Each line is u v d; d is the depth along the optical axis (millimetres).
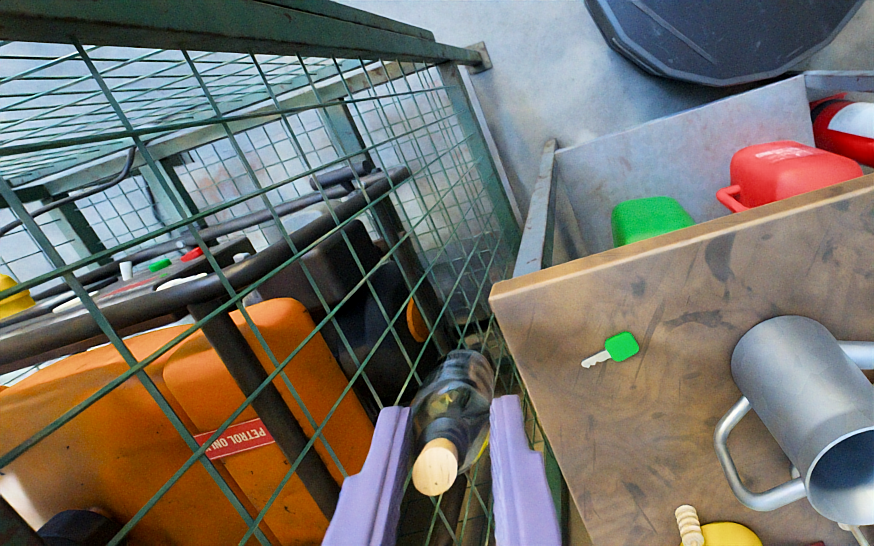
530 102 1041
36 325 486
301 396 414
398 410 151
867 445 274
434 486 136
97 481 406
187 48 240
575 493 369
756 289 312
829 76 740
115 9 184
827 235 300
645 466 361
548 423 347
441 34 995
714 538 363
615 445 354
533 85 1030
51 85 1026
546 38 999
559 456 357
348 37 385
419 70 734
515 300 314
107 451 400
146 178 783
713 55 770
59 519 394
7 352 358
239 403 383
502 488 123
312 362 440
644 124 851
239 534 436
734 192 817
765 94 827
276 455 401
